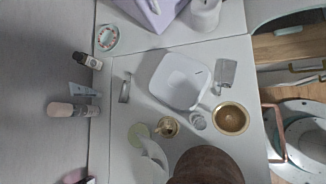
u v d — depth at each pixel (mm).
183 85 329
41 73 333
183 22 397
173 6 356
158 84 347
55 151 350
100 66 444
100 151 414
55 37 372
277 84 836
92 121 437
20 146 285
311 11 413
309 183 805
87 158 442
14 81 284
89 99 467
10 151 270
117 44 429
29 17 318
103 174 400
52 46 363
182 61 337
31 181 299
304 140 734
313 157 689
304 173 819
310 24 409
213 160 212
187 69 331
